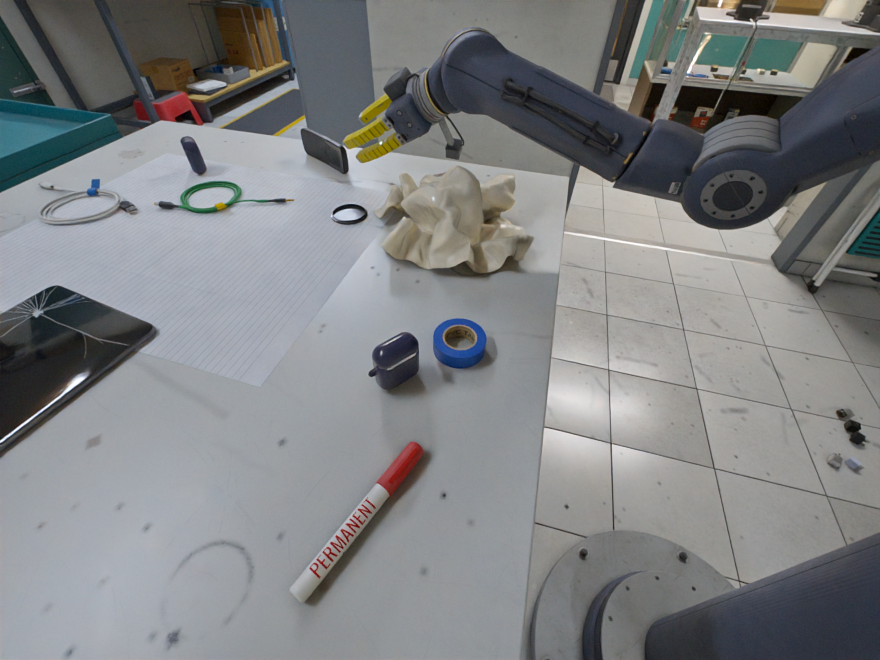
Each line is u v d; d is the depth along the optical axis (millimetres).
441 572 285
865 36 1835
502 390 397
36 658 247
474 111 526
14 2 2301
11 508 308
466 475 335
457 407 382
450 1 1510
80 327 431
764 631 494
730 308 1689
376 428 364
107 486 322
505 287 509
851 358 1507
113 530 299
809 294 1767
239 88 3224
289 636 258
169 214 611
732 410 1330
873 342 1569
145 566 283
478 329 431
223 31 3476
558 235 597
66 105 2648
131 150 770
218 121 3051
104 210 599
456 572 285
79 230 575
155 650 251
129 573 280
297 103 3371
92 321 438
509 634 261
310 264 532
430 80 529
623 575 897
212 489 322
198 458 340
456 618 266
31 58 2425
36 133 856
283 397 385
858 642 386
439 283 512
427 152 1943
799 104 405
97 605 267
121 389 387
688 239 2055
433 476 334
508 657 253
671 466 1186
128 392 385
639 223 2154
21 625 258
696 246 2012
